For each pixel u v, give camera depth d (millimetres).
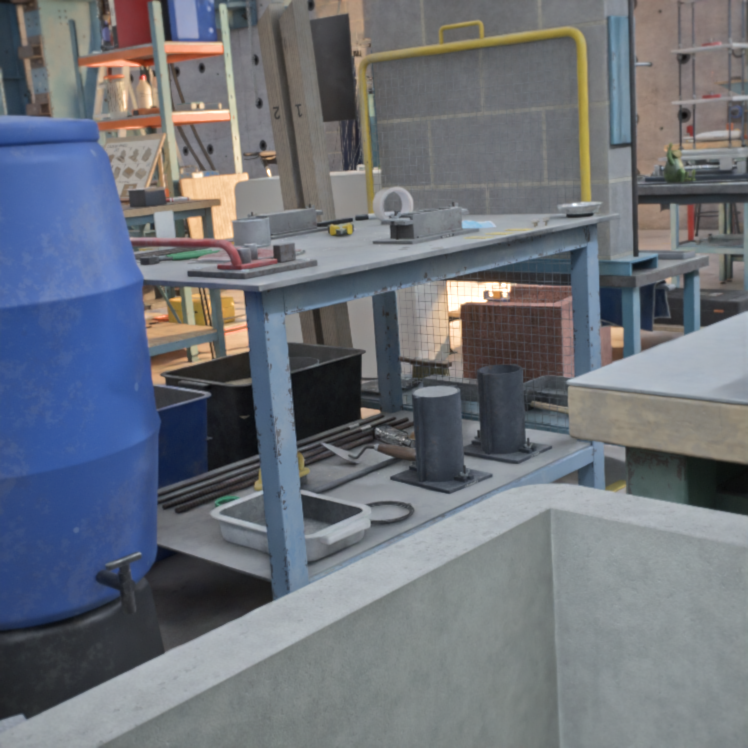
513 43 2922
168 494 2596
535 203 3040
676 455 709
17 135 1629
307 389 3132
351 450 2849
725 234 6529
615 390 709
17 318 1628
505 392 2655
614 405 709
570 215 2646
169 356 5622
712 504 741
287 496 1974
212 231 4967
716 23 9309
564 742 579
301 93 3324
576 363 2736
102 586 1795
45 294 1644
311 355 3457
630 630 536
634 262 2894
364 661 457
